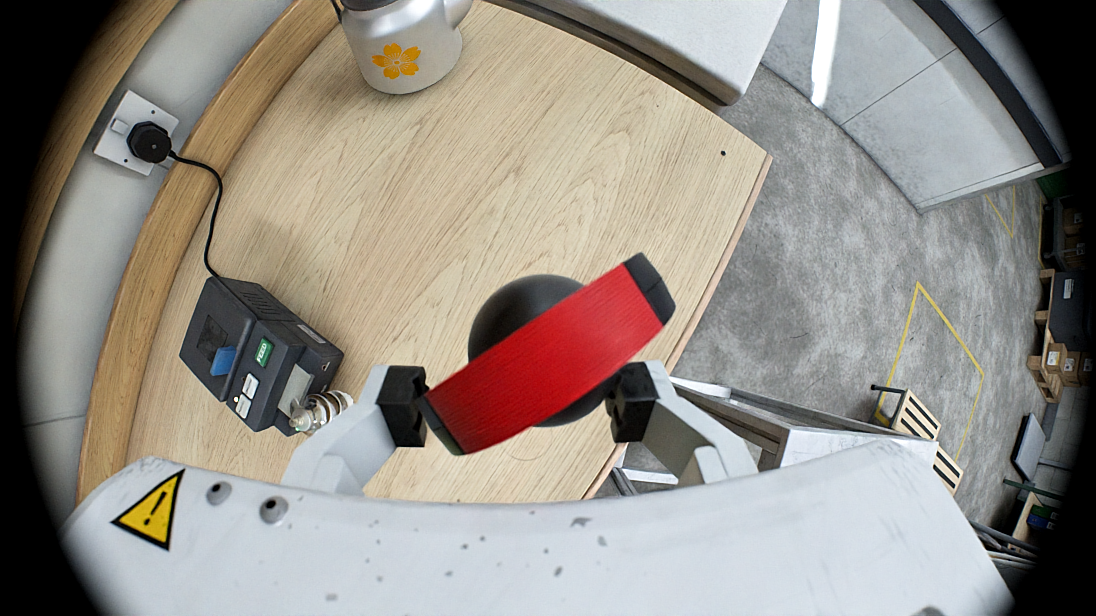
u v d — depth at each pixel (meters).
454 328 0.411
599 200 0.425
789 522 0.050
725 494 0.057
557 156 0.424
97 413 0.295
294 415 0.301
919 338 1.422
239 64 0.317
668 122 0.434
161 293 0.370
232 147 0.385
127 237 0.299
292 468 0.063
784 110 1.413
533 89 0.426
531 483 0.409
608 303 0.064
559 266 0.420
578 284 0.087
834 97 1.299
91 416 0.285
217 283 0.298
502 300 0.082
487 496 0.406
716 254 0.430
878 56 0.944
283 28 0.334
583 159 0.426
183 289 0.389
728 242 0.435
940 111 0.915
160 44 0.215
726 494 0.057
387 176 0.413
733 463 0.070
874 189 1.432
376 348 0.405
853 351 1.387
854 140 1.432
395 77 0.366
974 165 0.957
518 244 0.418
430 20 0.313
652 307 0.070
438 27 0.331
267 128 0.405
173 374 0.383
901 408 1.148
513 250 0.418
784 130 1.407
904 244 1.434
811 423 0.761
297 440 0.394
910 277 1.429
